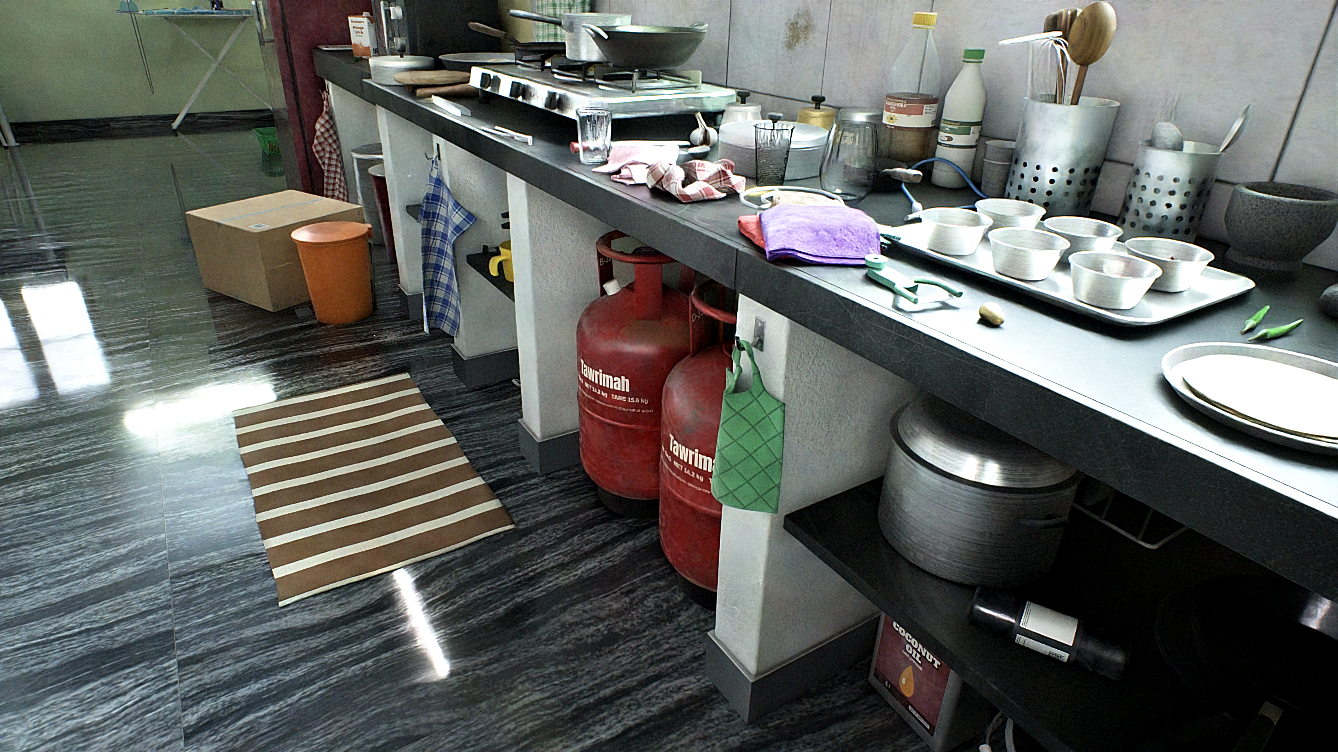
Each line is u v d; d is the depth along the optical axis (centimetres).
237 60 640.1
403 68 242.2
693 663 143.6
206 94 637.9
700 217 114.0
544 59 200.7
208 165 503.9
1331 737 80.6
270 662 141.7
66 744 125.9
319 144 368.4
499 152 165.2
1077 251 95.2
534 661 143.2
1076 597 101.3
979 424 100.4
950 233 97.0
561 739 128.6
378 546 170.3
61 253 342.4
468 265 223.1
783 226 97.6
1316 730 80.8
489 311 232.3
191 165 502.8
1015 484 95.5
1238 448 59.0
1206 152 104.0
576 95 162.6
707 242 106.5
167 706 132.8
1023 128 112.8
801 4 164.7
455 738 128.4
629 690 137.8
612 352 160.2
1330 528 51.8
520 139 161.6
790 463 111.7
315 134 383.0
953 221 103.6
